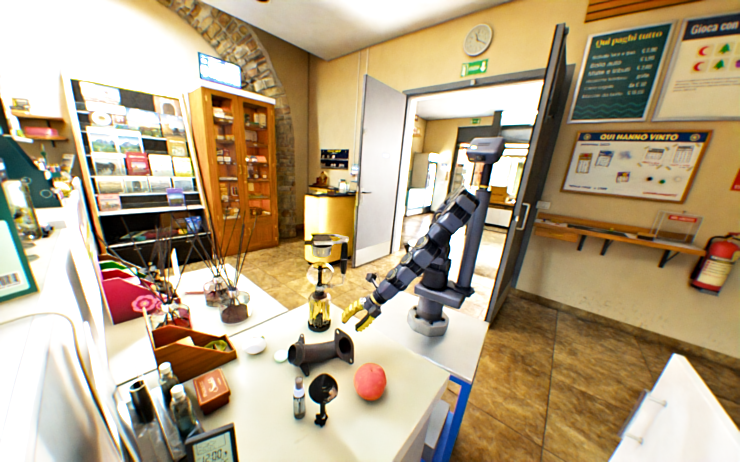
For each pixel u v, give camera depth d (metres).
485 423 1.301
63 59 2.279
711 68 1.618
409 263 0.573
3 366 0.303
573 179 2.262
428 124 7.973
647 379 1.657
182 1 2.626
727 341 1.795
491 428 1.275
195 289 1.001
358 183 2.923
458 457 1.129
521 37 2.321
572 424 1.315
